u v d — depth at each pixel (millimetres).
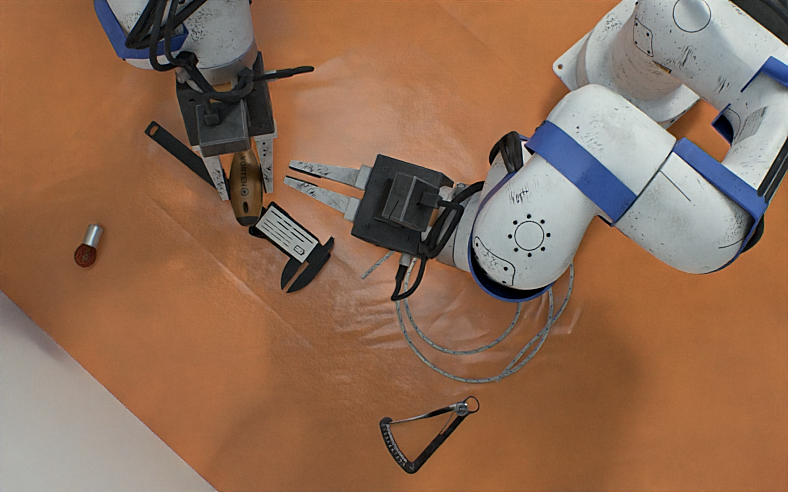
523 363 1311
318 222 1322
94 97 1329
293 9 1333
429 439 1312
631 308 1318
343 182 1235
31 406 1052
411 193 1111
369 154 1326
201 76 1079
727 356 1315
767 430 1311
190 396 1314
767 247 1320
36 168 1326
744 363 1315
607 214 915
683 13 1046
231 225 1323
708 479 1309
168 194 1324
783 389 1313
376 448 1311
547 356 1315
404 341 1316
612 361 1315
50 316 1318
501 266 932
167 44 976
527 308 1318
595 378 1314
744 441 1311
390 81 1329
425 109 1328
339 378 1315
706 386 1314
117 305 1319
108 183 1325
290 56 1331
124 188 1325
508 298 1051
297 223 1309
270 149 1236
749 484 1309
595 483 1309
